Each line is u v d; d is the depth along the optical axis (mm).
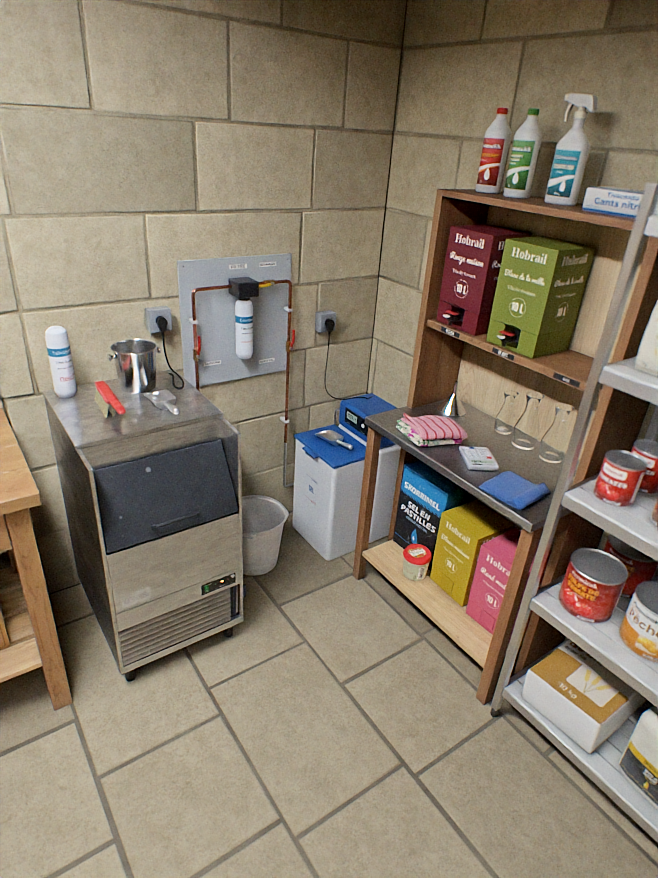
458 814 1708
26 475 1597
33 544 1616
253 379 2500
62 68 1660
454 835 1656
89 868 1527
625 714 1774
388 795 1744
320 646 2226
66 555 2343
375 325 2753
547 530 1618
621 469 1450
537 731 1964
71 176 1788
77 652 2129
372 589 2521
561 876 1580
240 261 2214
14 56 1588
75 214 1842
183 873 1530
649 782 1594
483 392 2275
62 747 1811
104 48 1697
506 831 1675
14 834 1586
